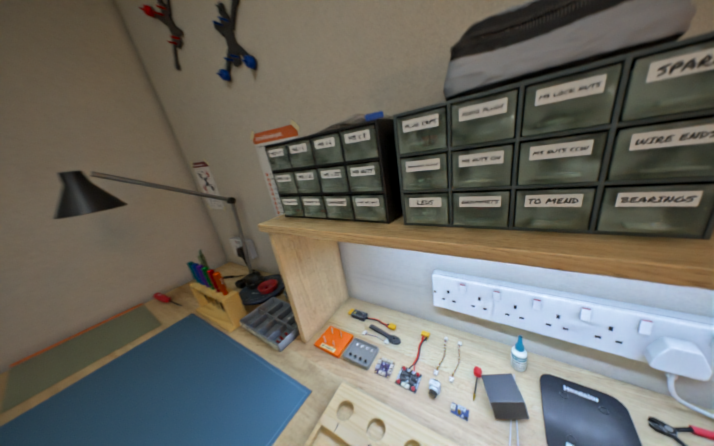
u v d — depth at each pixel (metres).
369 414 0.396
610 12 0.188
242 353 0.590
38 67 0.721
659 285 0.333
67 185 0.552
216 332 0.683
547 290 0.406
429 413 0.398
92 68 0.804
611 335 0.363
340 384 0.471
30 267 0.725
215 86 0.714
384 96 0.443
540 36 0.212
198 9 0.631
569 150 0.213
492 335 0.507
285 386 0.486
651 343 0.340
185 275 1.046
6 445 0.481
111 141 0.844
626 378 0.399
